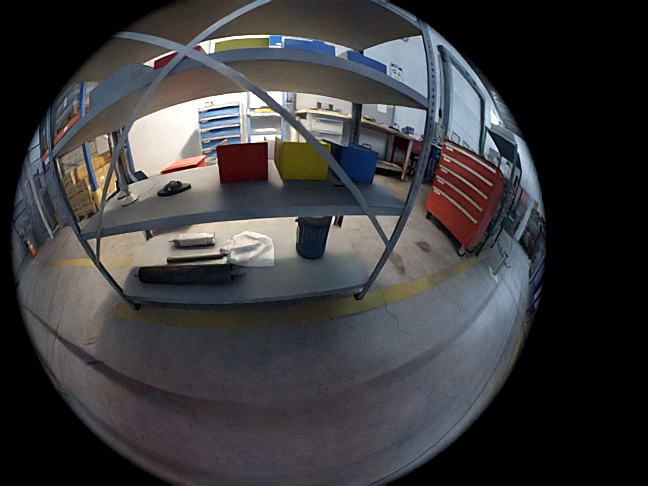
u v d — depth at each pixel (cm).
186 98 39.6
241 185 48.8
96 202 138.0
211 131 180.6
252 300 64.0
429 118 23.0
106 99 11.9
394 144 248.2
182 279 61.4
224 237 90.1
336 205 40.5
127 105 20.2
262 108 188.5
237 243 82.3
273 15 14.8
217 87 34.6
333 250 83.6
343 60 17.0
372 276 64.0
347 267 75.1
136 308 64.1
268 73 26.1
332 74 23.0
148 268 61.1
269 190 45.8
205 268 63.3
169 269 61.6
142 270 59.9
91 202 134.0
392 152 262.7
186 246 84.1
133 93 15.3
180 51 11.6
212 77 24.0
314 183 50.8
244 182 50.6
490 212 61.4
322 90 41.7
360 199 39.5
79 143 21.1
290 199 41.8
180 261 75.8
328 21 15.6
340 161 49.4
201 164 114.8
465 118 156.1
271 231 94.4
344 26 16.5
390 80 18.6
